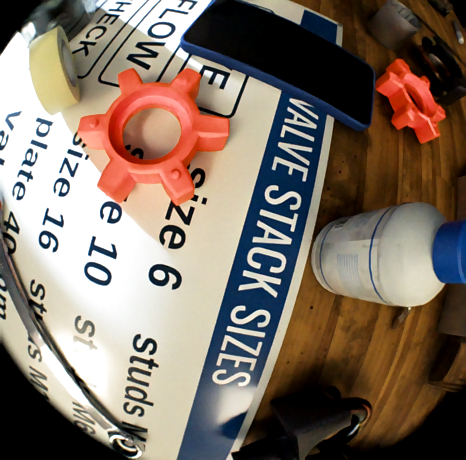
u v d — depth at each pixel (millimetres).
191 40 152
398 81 177
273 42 168
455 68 205
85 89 138
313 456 102
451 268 69
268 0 191
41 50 82
